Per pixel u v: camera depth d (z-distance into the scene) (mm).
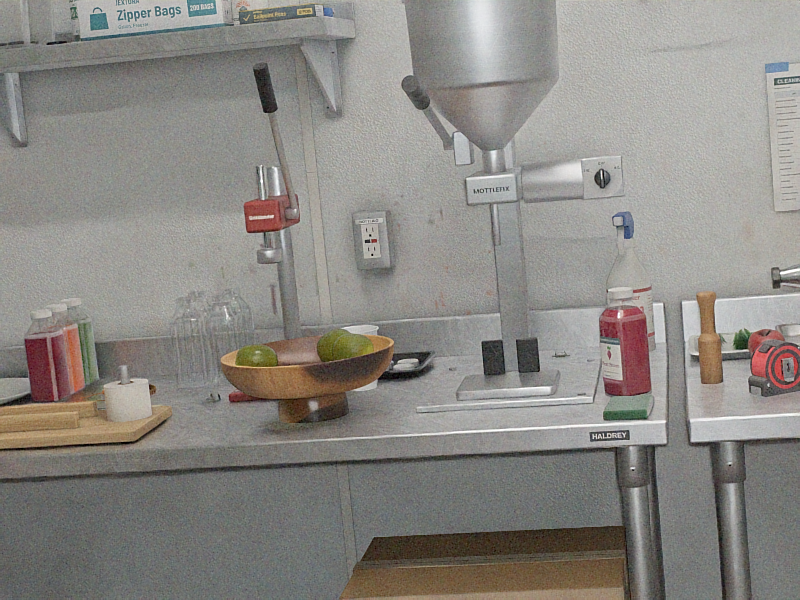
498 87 2525
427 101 2443
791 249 2976
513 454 3133
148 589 3317
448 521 3178
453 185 3071
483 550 2886
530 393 2563
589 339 3040
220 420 2679
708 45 2945
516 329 2790
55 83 3182
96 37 2914
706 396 2494
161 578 3308
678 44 2954
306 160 3112
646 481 2420
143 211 3191
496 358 2700
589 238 3040
